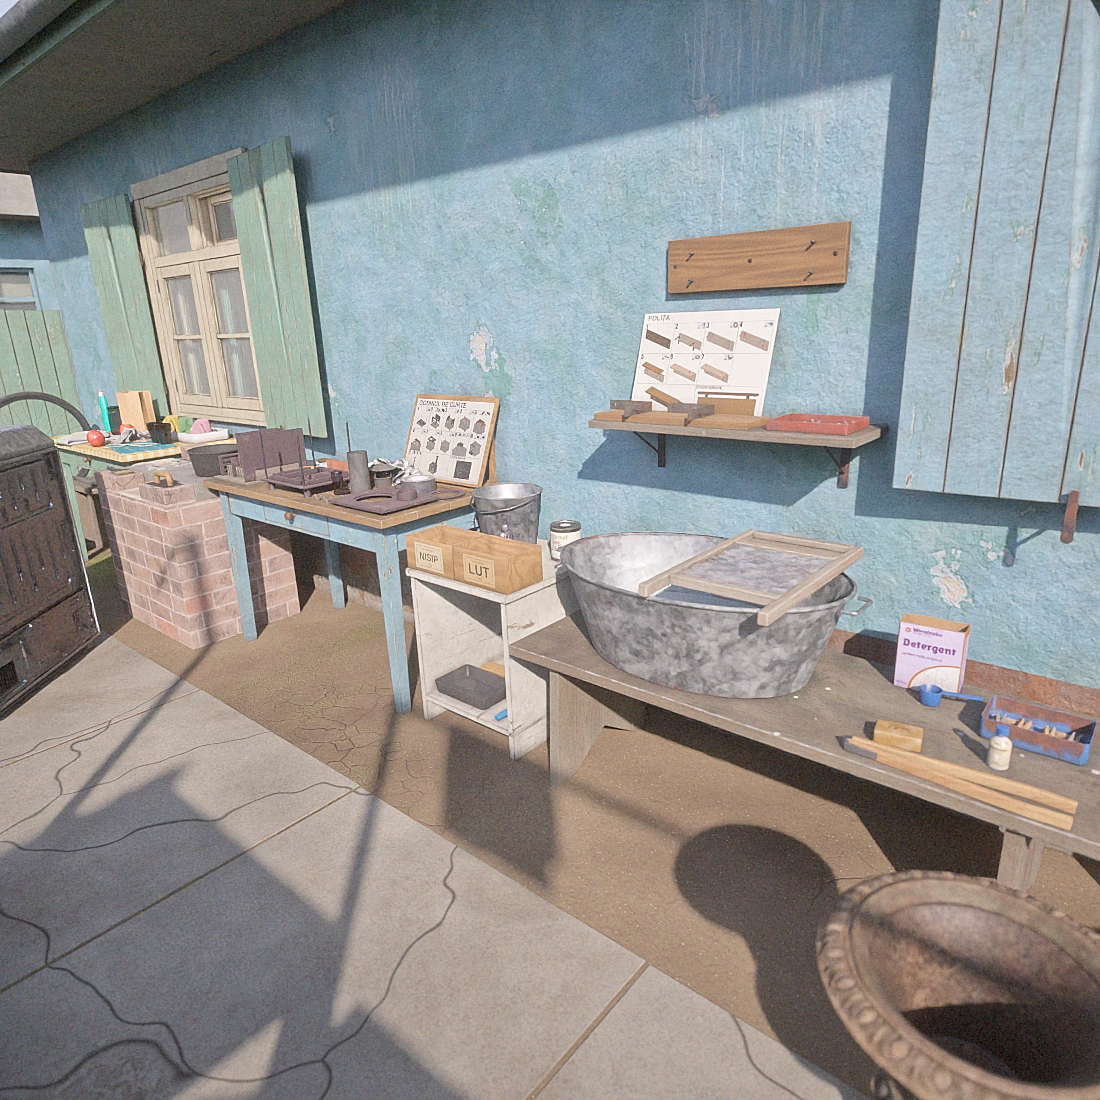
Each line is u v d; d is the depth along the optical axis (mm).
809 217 1875
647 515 2423
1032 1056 970
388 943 1665
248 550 3360
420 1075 1372
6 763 2433
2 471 2785
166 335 4262
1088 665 1720
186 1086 1370
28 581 2888
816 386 1968
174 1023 1495
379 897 1800
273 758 2398
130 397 4235
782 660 1732
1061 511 1680
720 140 1972
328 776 2290
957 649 1723
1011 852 1407
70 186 4665
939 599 1898
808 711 1733
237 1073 1390
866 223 1794
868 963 947
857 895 1047
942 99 1534
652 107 2071
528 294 2515
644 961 1593
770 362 1986
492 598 2194
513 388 2666
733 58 1899
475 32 2395
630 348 2309
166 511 3064
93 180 4437
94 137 4294
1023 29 1432
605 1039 1425
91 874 1917
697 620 1718
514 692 2274
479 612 2694
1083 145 1423
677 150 2055
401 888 1825
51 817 2151
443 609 2557
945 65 1517
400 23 2589
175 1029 1482
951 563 1858
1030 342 1551
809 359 1962
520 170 2412
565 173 2305
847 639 2083
